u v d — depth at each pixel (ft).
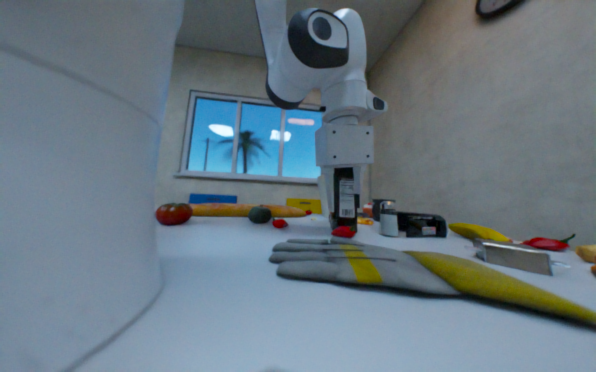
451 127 3.334
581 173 1.899
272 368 0.188
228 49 5.855
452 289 0.408
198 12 4.701
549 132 2.138
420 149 4.012
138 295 0.302
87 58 0.246
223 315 0.313
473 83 3.004
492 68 2.749
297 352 0.246
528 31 2.373
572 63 2.001
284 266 0.474
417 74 4.230
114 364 0.217
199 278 0.444
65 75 0.227
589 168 1.853
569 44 2.030
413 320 0.325
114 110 0.278
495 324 0.325
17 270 0.182
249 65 5.989
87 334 0.224
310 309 0.342
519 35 2.460
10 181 0.184
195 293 0.377
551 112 2.132
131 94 0.305
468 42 3.124
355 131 0.898
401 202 4.498
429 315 0.342
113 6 0.271
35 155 0.203
